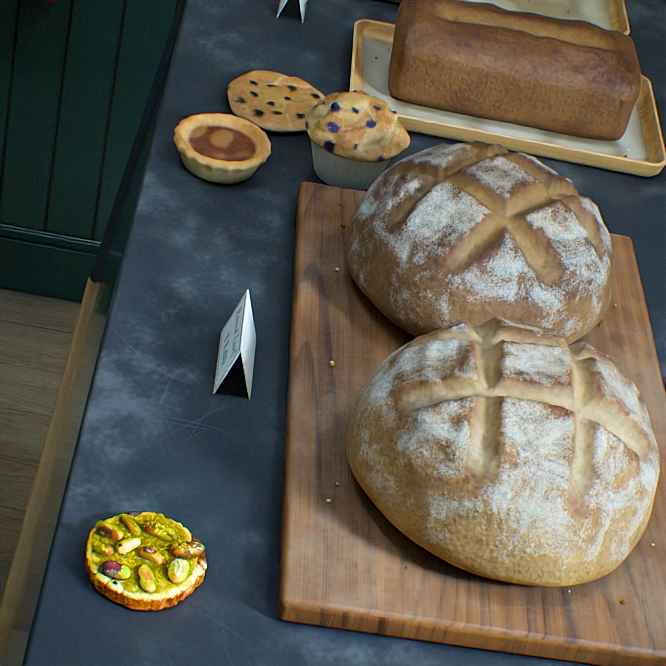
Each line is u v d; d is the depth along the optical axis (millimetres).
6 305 3463
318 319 1207
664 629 1028
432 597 1015
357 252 1211
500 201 1185
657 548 1084
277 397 1162
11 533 2976
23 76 3241
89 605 986
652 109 1548
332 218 1310
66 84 3246
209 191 1342
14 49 3212
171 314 1211
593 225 1217
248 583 1022
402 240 1178
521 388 1023
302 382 1150
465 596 1020
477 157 1238
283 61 1525
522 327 1079
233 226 1310
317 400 1138
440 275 1163
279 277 1269
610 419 1033
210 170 1338
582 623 1020
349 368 1171
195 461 1097
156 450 1099
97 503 1051
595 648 1009
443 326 1170
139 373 1155
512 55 1456
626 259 1340
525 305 1165
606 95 1462
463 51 1451
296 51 1543
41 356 3360
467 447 998
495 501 993
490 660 1009
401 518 1022
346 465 1093
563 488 994
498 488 993
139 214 1300
